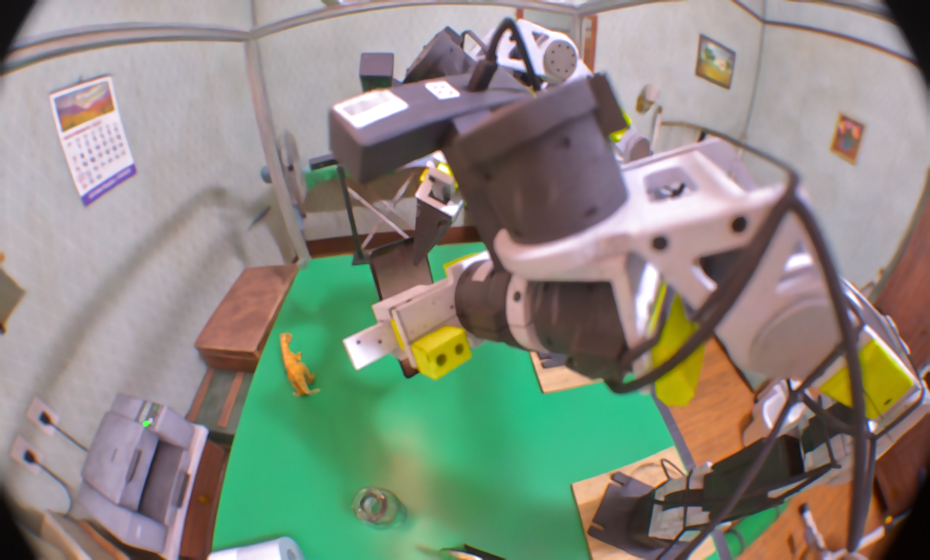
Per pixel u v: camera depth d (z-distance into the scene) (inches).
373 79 8.32
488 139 3.40
